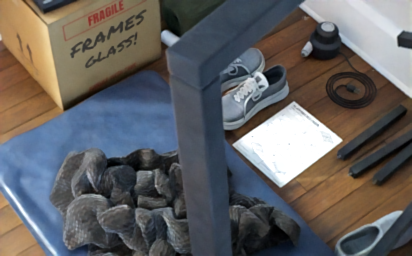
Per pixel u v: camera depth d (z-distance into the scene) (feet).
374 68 8.777
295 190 7.699
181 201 6.918
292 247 7.003
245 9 2.001
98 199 6.849
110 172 7.003
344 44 9.011
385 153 7.886
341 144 8.076
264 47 8.957
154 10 8.203
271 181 7.763
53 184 7.386
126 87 8.185
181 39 1.935
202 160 2.130
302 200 7.625
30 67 8.464
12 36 8.441
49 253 7.119
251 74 8.555
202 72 1.884
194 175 2.216
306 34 9.105
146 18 8.202
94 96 8.120
